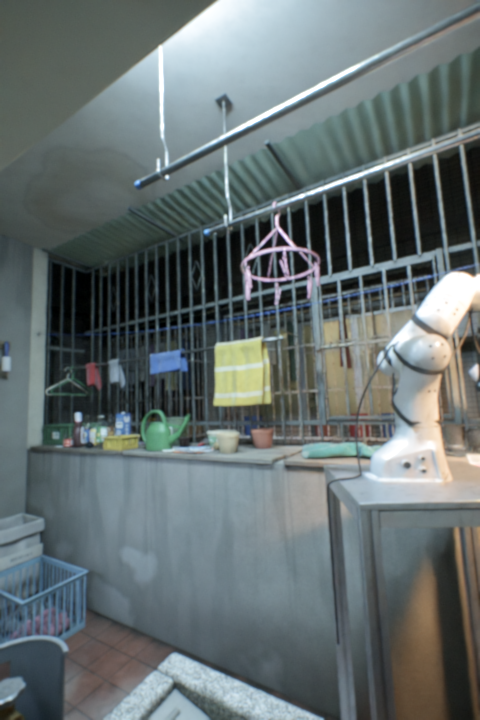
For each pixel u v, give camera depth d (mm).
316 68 1400
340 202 4179
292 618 1433
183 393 5358
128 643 1771
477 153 3470
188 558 1735
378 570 706
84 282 6139
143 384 5878
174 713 435
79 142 1735
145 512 1915
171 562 1790
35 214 2350
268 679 1465
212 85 1456
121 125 1642
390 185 3888
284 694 1427
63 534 2284
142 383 5893
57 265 5725
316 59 1363
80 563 2169
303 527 1440
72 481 2280
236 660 1551
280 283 4517
